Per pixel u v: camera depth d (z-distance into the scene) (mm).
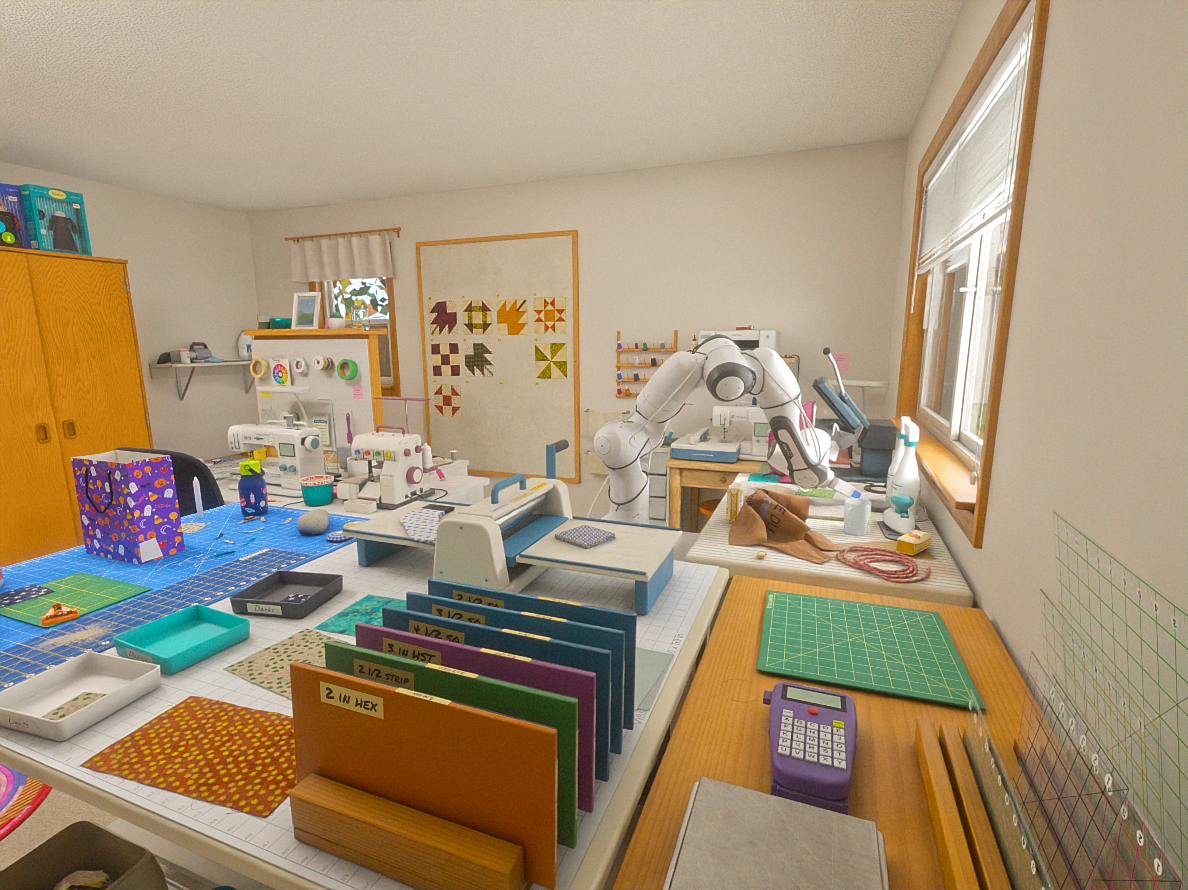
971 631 1033
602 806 632
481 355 4173
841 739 687
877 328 3248
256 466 1657
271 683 860
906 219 2877
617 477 1611
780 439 1545
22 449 3024
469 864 506
